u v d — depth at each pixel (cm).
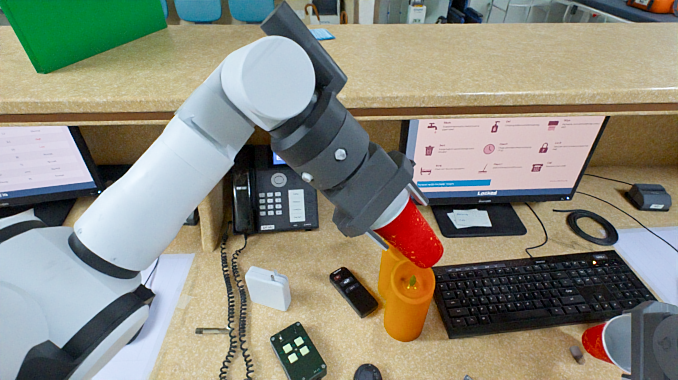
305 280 73.6
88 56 62.7
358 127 36.4
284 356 58.5
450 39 74.0
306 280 73.6
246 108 30.9
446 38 74.5
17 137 74.2
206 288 71.9
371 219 40.8
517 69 60.1
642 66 61.8
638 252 80.4
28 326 22.2
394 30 79.2
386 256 63.1
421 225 46.8
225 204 88.7
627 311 51.1
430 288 56.5
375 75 57.3
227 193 90.8
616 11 356.5
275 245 81.3
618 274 72.6
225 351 61.6
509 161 77.6
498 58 64.5
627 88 53.9
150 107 51.0
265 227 81.1
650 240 83.4
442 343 63.1
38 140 75.5
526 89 53.3
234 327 65.2
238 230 79.4
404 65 61.2
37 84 53.2
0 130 72.8
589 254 76.8
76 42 60.2
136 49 66.9
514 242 82.6
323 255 79.0
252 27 80.2
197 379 57.9
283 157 35.1
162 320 66.1
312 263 77.2
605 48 69.9
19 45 68.2
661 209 90.8
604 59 64.6
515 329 64.2
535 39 74.5
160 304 68.8
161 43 70.0
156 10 75.6
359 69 59.4
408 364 60.1
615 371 59.5
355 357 61.0
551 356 61.4
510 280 71.1
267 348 62.1
